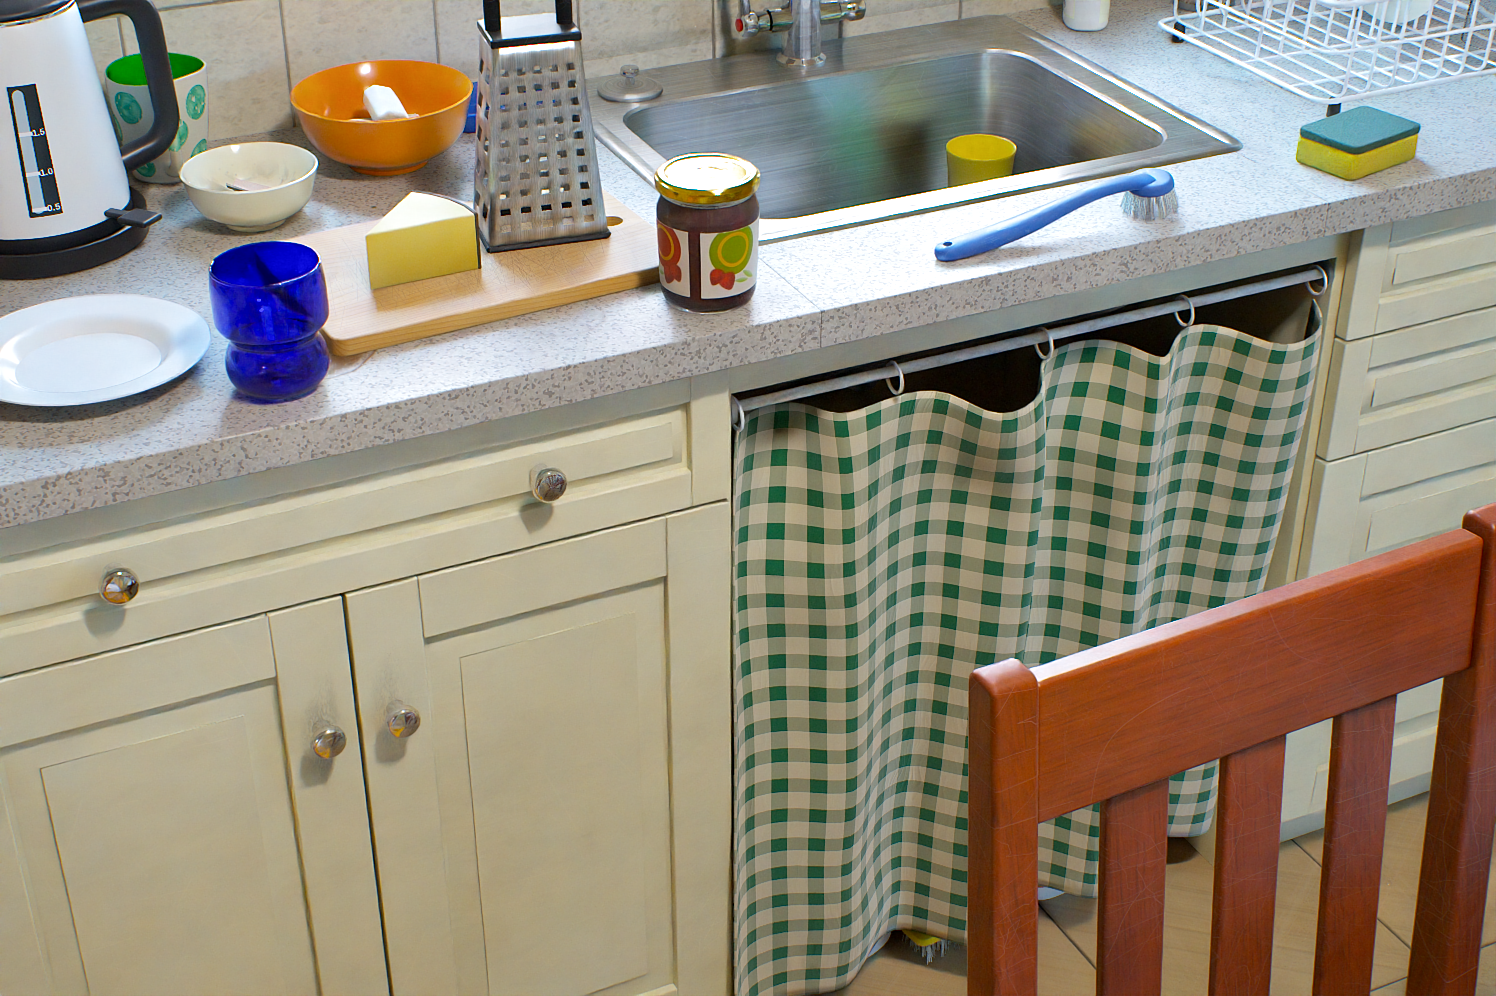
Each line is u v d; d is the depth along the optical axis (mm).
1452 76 2109
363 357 1631
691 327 1675
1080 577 2079
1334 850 1273
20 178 1727
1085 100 2154
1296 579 2183
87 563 1550
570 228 1773
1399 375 2085
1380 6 2269
